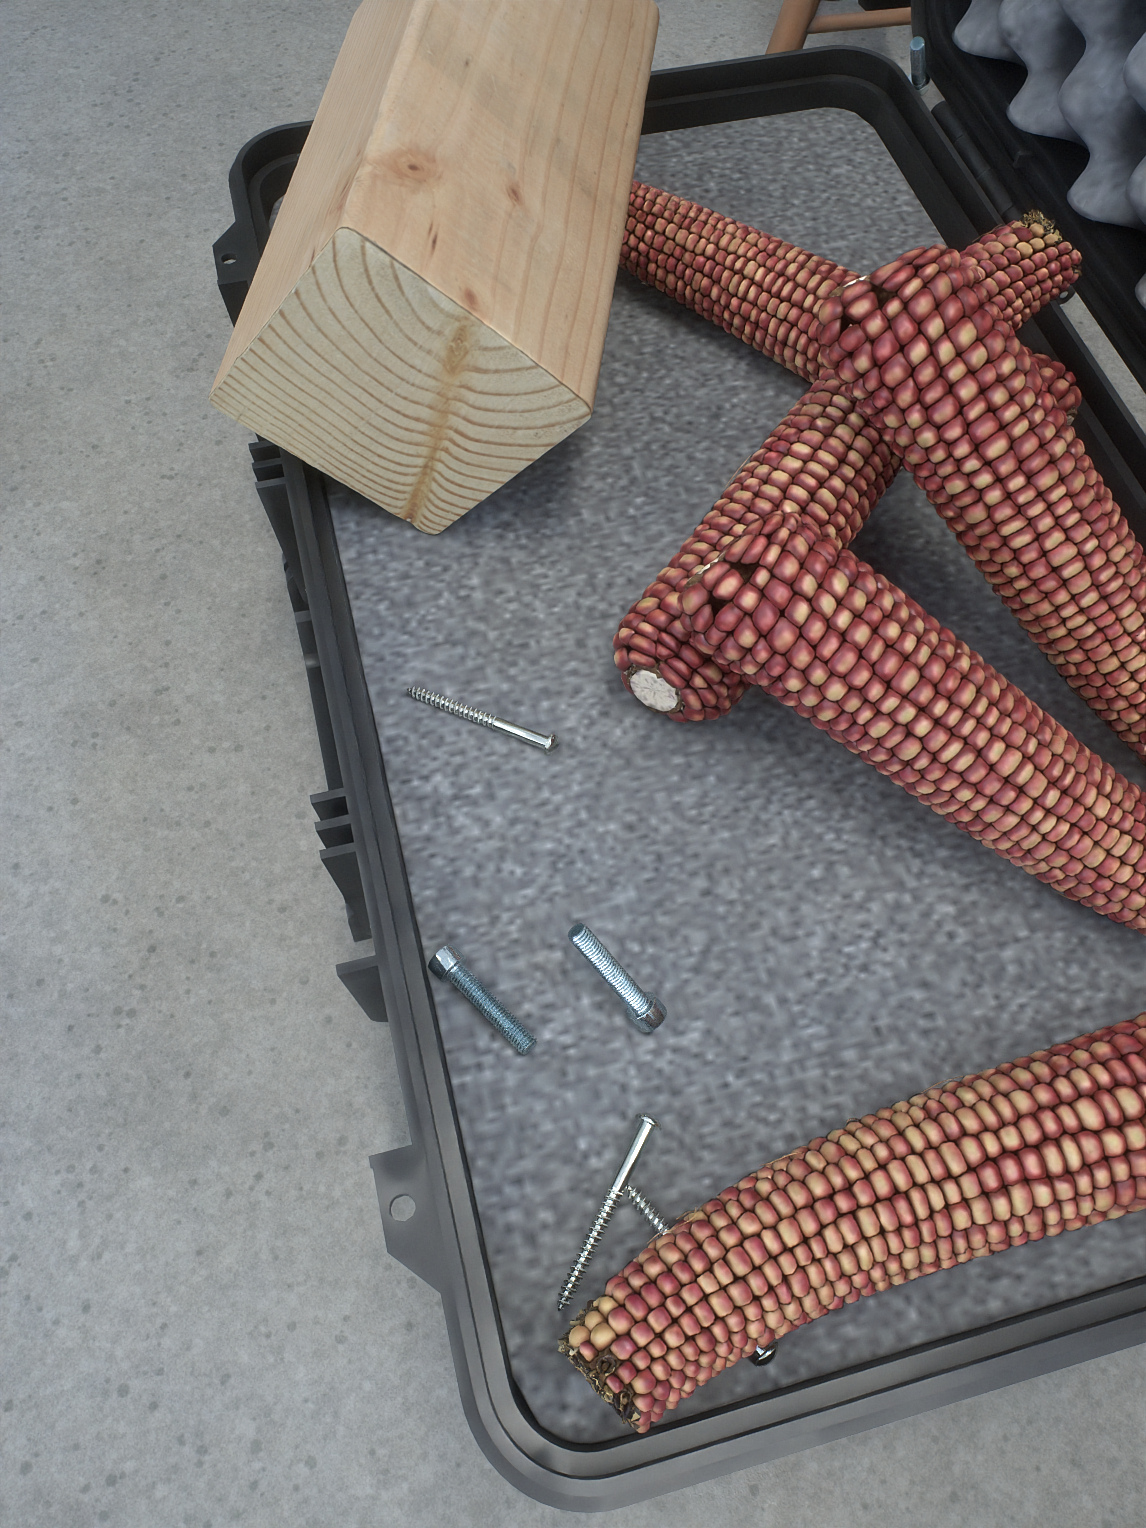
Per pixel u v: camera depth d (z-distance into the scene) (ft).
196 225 2.192
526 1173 0.984
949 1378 0.850
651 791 1.159
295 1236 1.350
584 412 1.111
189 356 2.027
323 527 1.267
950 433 1.012
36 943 1.514
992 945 1.087
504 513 1.326
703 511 1.332
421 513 1.279
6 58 2.436
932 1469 1.247
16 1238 1.344
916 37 1.544
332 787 1.430
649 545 1.307
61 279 2.116
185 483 1.890
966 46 1.540
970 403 0.999
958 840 1.138
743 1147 0.996
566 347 1.104
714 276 1.378
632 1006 1.019
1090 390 1.361
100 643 1.739
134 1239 1.346
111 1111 1.414
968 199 1.518
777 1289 0.839
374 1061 1.447
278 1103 1.421
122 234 2.177
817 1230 0.852
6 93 2.379
